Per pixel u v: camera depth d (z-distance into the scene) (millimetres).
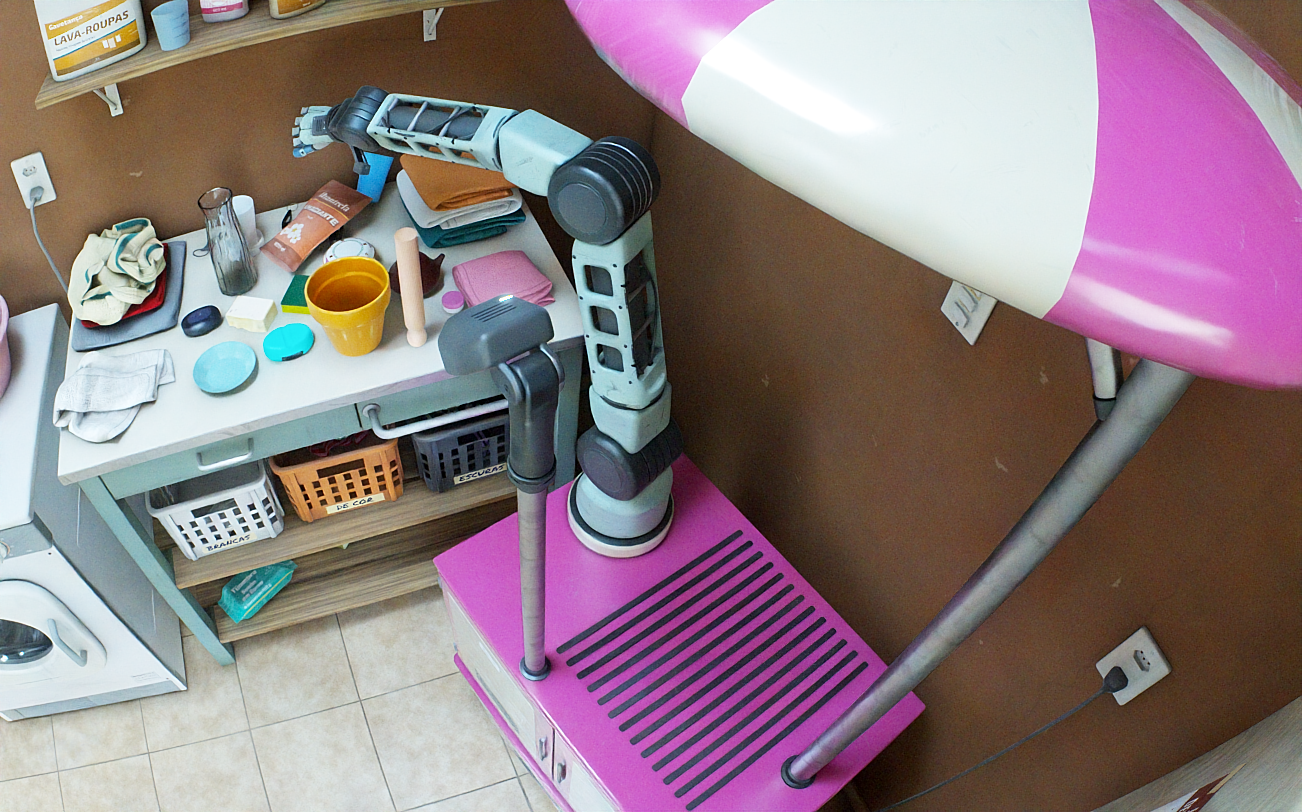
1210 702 752
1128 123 241
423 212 1461
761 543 1457
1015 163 238
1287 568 633
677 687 1262
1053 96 245
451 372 747
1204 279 226
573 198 951
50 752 1511
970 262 250
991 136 240
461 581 1347
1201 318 228
